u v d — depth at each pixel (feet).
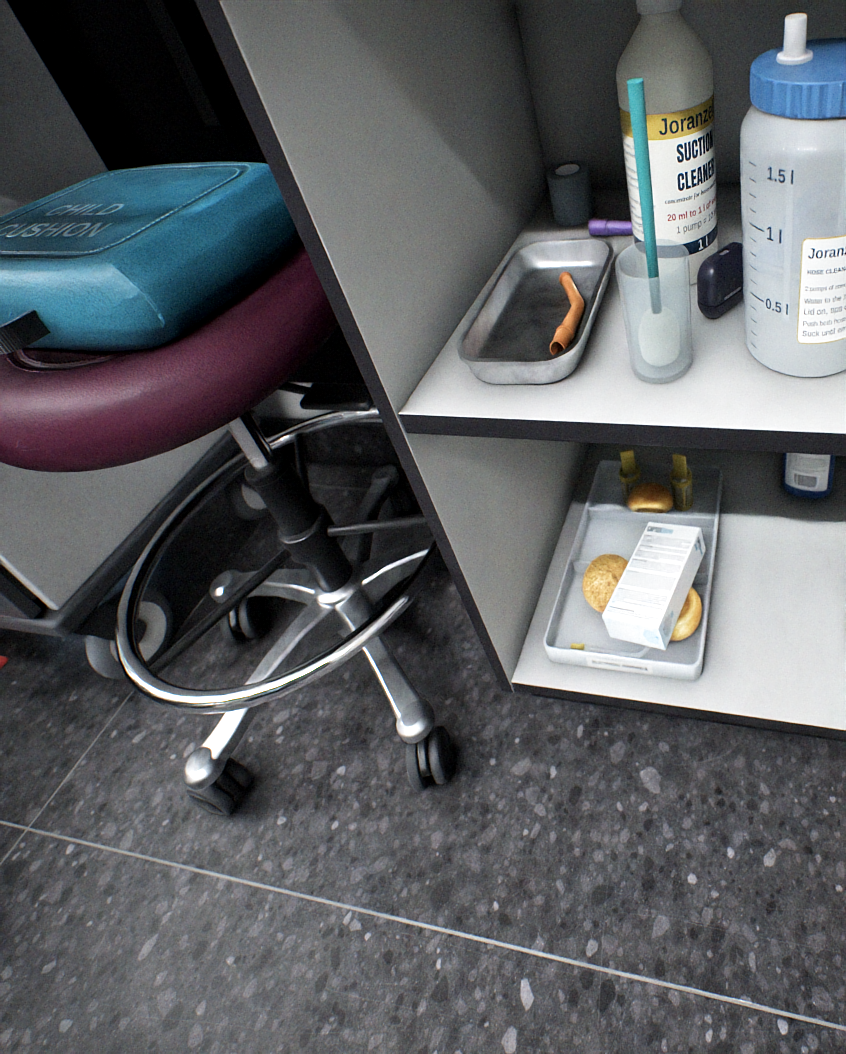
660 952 2.172
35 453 1.652
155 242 1.640
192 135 2.999
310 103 1.348
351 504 3.960
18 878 2.595
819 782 2.496
